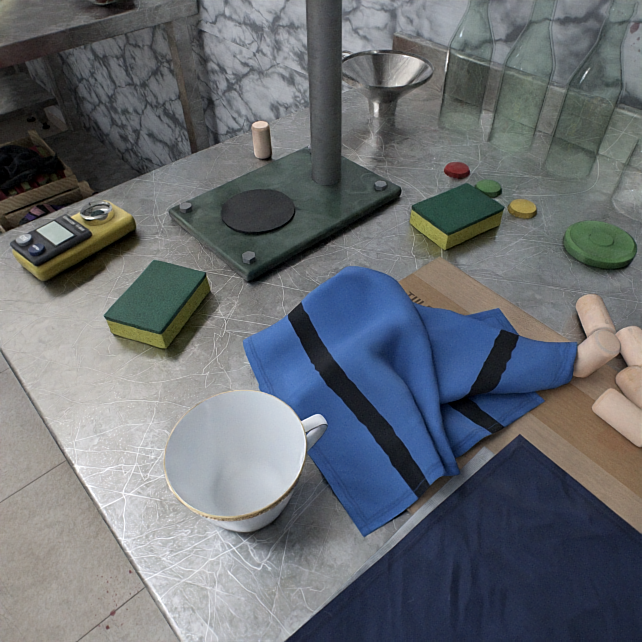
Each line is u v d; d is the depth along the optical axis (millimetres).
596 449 374
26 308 490
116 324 451
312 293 445
